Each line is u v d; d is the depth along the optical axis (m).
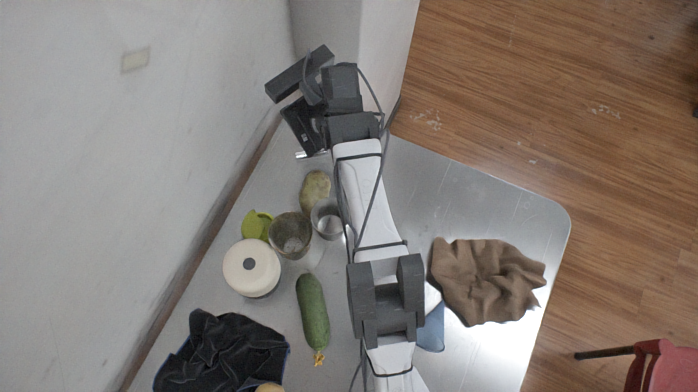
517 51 2.065
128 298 0.827
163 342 0.939
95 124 0.573
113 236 0.706
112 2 0.520
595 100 1.985
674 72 2.033
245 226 0.977
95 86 0.547
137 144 0.669
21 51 0.441
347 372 0.921
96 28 0.514
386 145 0.580
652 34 2.098
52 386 0.717
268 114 1.091
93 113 0.562
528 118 1.955
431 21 2.117
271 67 0.998
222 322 0.921
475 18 2.124
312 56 0.797
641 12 2.138
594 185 1.857
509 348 0.937
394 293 0.633
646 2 2.157
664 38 2.091
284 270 0.987
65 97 0.513
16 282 0.557
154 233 0.819
